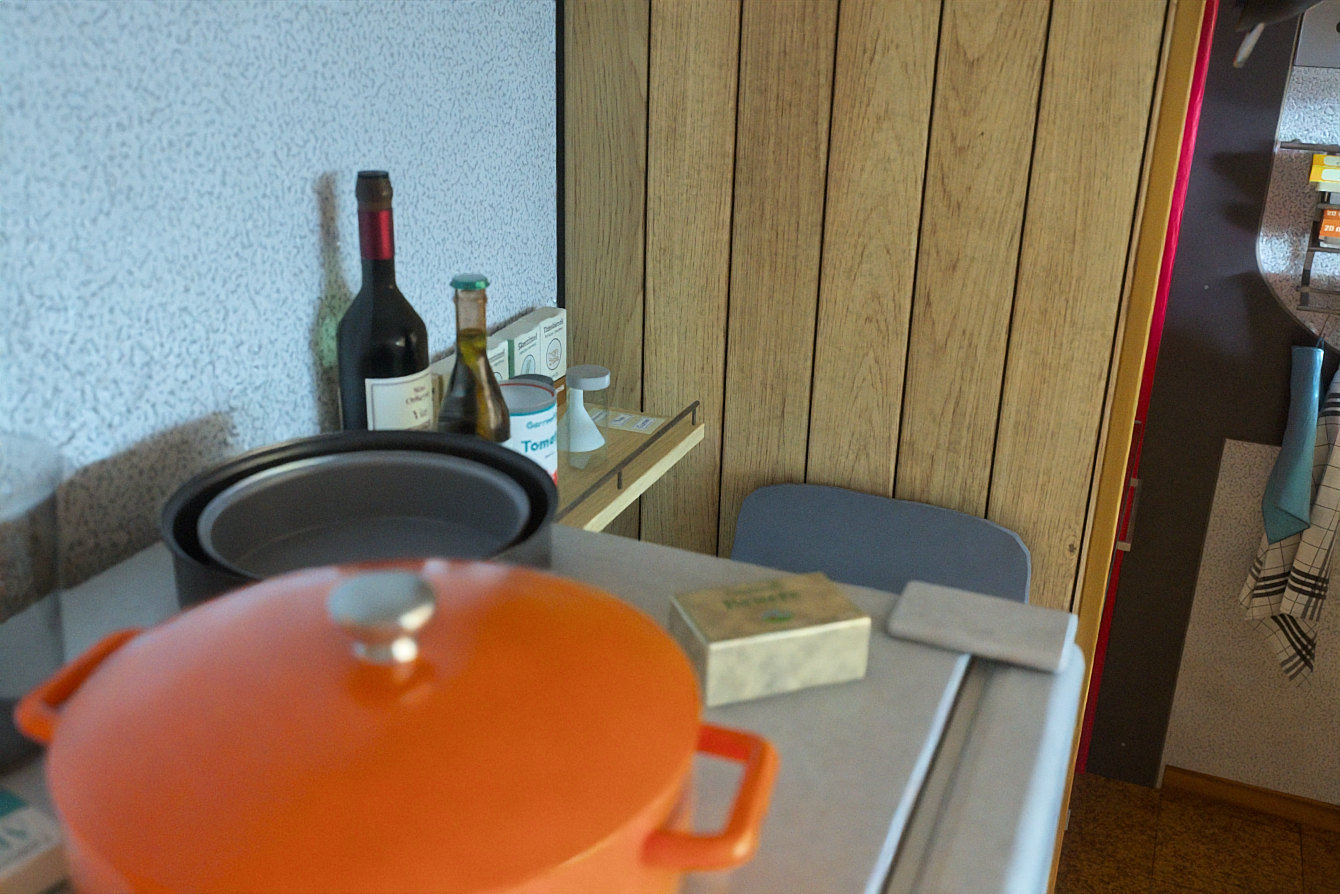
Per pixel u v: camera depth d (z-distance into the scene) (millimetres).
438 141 1171
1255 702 2878
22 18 746
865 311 1310
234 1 902
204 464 952
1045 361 1256
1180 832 2887
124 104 826
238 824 410
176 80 864
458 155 1206
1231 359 2649
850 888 572
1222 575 2812
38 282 787
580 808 429
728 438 1419
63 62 777
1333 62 2403
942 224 1251
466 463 883
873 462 1362
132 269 856
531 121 1324
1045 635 763
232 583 698
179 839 408
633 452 1221
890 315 1301
